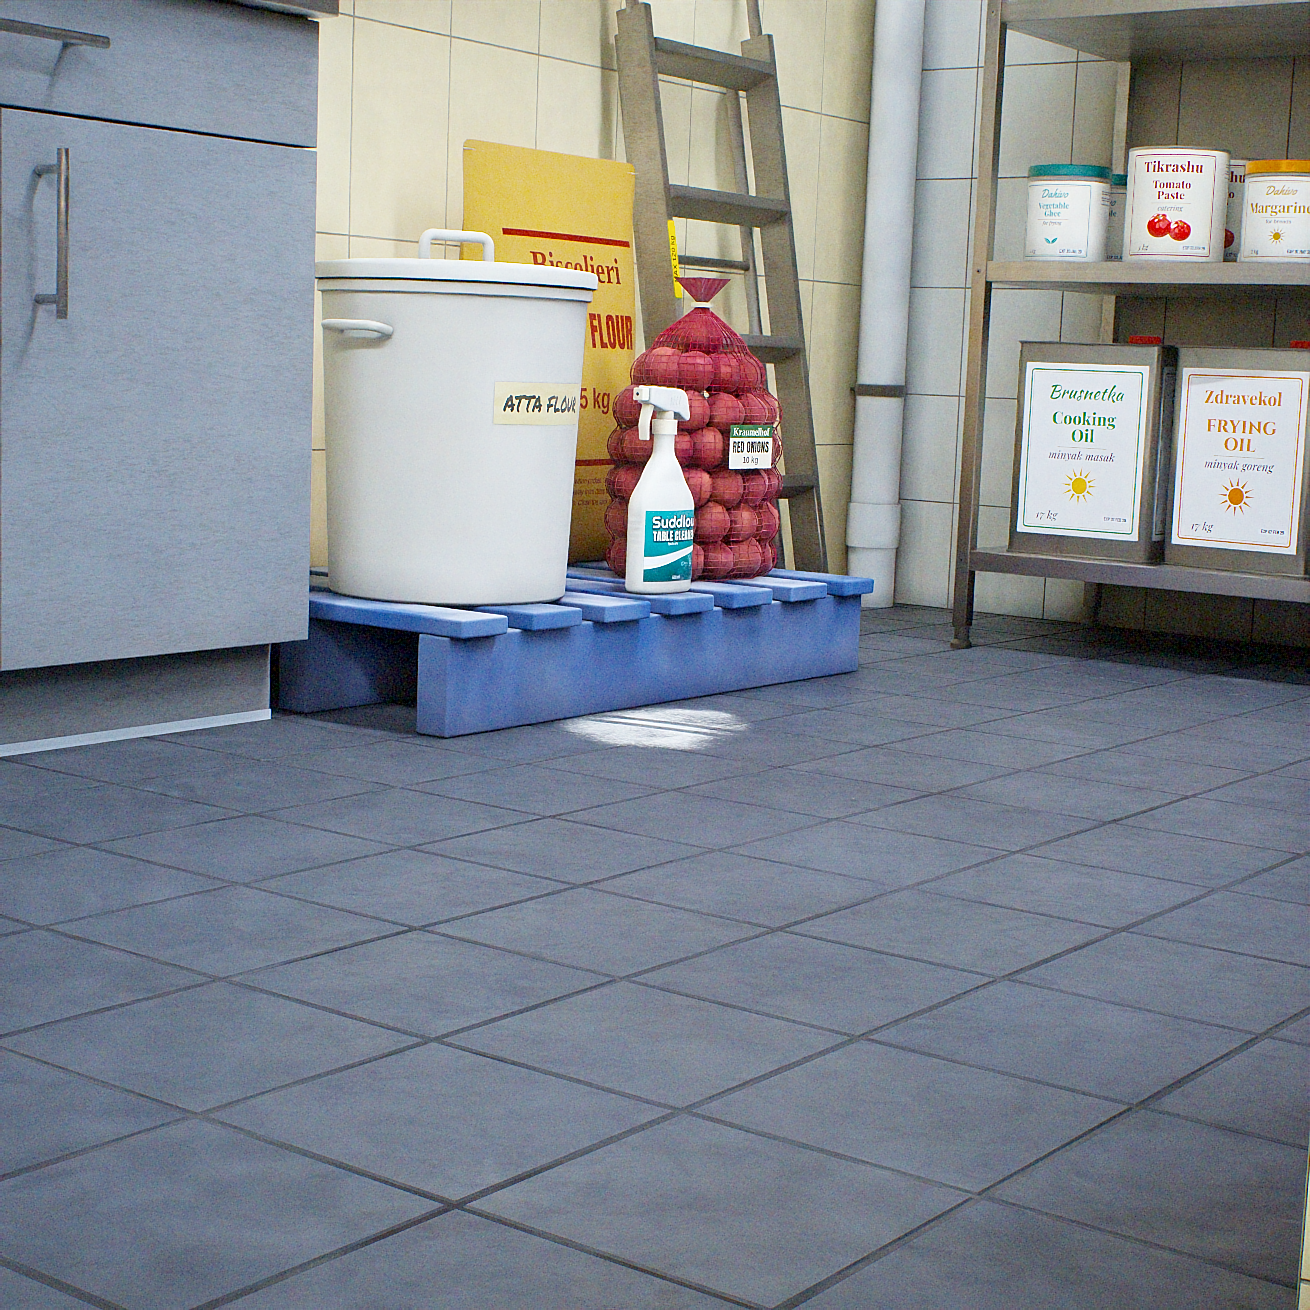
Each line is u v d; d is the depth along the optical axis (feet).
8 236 7.258
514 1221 3.744
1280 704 10.245
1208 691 10.571
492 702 8.601
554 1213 3.784
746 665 9.978
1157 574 11.127
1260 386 10.926
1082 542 11.541
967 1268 3.619
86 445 7.603
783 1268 3.590
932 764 8.283
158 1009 4.855
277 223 8.189
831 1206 3.865
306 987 5.066
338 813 6.988
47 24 7.289
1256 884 6.497
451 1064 4.556
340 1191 3.845
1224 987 5.371
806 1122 4.290
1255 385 10.943
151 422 7.818
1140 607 13.032
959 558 11.791
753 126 12.320
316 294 10.135
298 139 8.227
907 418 13.869
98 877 6.029
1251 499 11.001
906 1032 4.902
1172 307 12.763
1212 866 6.717
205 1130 4.116
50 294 7.327
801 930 5.756
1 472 7.339
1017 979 5.369
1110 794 7.822
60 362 7.478
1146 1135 4.292
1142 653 11.933
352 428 8.796
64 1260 3.511
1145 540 11.356
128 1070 4.441
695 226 12.385
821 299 13.486
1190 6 10.787
